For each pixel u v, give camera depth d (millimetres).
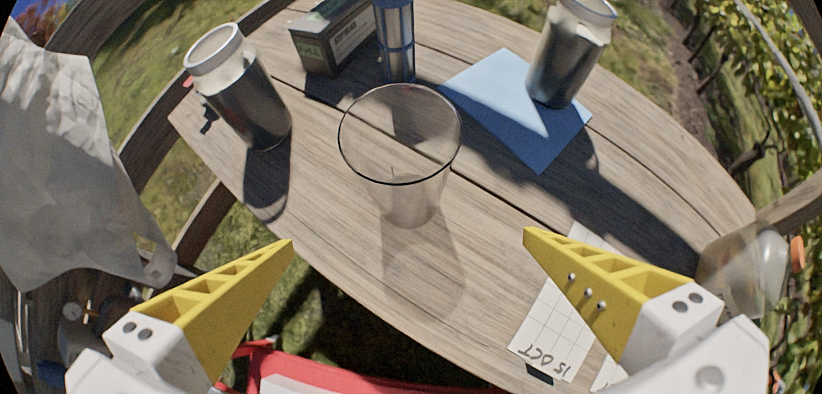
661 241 281
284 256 96
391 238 297
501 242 292
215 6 2211
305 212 310
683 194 306
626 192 311
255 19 581
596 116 360
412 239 296
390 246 294
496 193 315
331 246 295
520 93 369
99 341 279
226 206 868
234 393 378
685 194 306
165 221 1190
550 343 244
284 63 417
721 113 1485
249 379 724
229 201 872
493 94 368
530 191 314
